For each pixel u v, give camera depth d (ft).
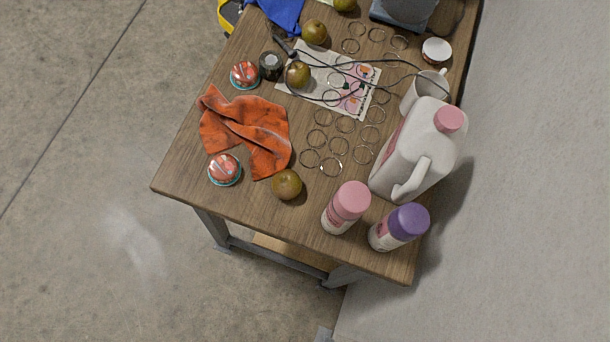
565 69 1.976
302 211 2.843
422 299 2.716
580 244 1.439
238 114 2.897
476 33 3.807
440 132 2.160
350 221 2.367
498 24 3.247
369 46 3.408
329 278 4.946
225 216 2.799
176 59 6.734
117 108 6.327
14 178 5.803
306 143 3.036
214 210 2.799
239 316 5.357
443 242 2.723
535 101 2.157
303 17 3.469
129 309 5.286
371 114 3.169
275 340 5.283
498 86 2.769
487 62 3.172
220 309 5.371
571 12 2.140
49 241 5.522
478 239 2.232
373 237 2.655
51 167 5.902
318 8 3.517
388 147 2.592
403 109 3.119
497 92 2.747
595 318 1.260
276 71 3.095
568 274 1.443
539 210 1.760
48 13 6.882
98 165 5.967
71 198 5.759
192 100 6.475
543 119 2.004
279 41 3.290
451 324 2.177
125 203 5.791
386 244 2.522
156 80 6.560
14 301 5.219
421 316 2.625
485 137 2.660
